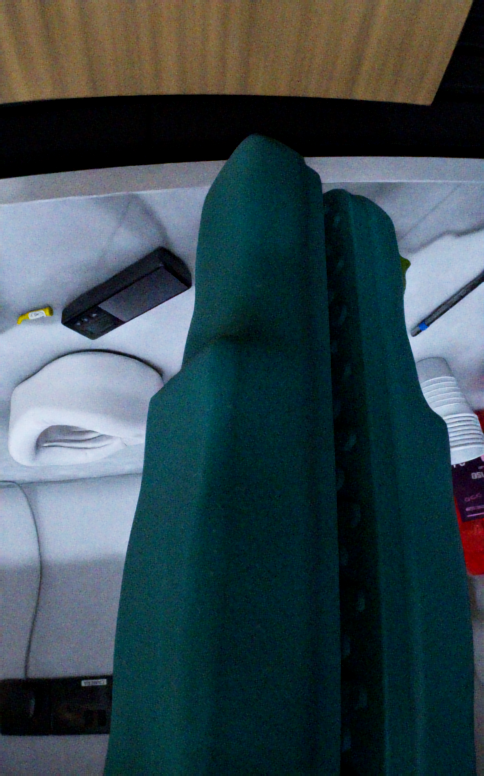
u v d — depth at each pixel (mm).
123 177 267
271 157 53
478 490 632
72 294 338
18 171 325
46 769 579
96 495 778
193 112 336
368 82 254
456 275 371
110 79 236
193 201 273
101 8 200
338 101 351
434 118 348
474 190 286
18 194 259
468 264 359
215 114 335
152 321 383
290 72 245
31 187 262
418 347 482
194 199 272
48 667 648
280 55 235
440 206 298
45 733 597
